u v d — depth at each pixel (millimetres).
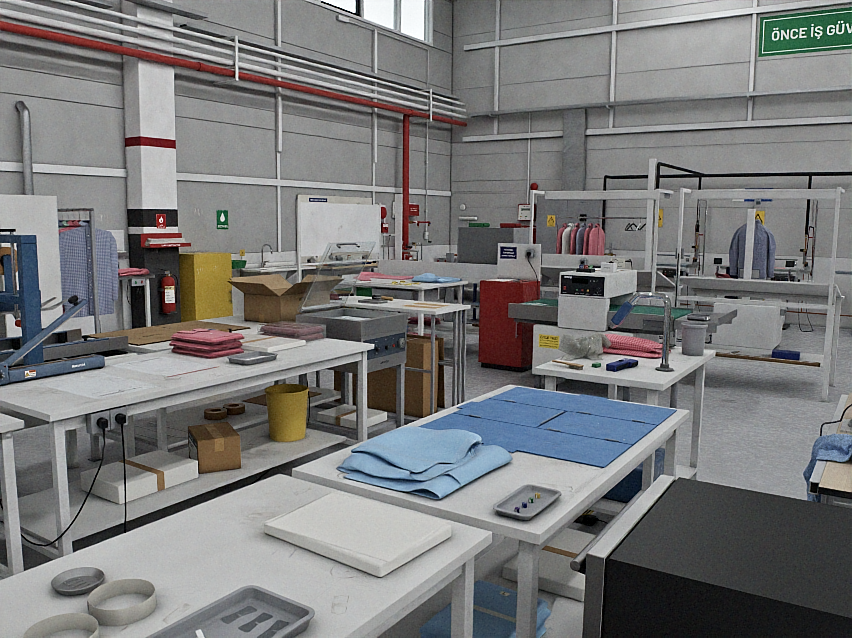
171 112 8624
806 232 10768
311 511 1769
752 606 1381
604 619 1563
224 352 3919
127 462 3665
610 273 6399
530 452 2323
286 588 1454
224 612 1345
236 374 3475
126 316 8566
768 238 8948
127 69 8316
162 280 8626
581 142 12765
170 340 4402
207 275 9100
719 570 1475
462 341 5720
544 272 8034
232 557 1585
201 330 4072
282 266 10598
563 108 12730
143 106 8302
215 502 1895
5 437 2606
